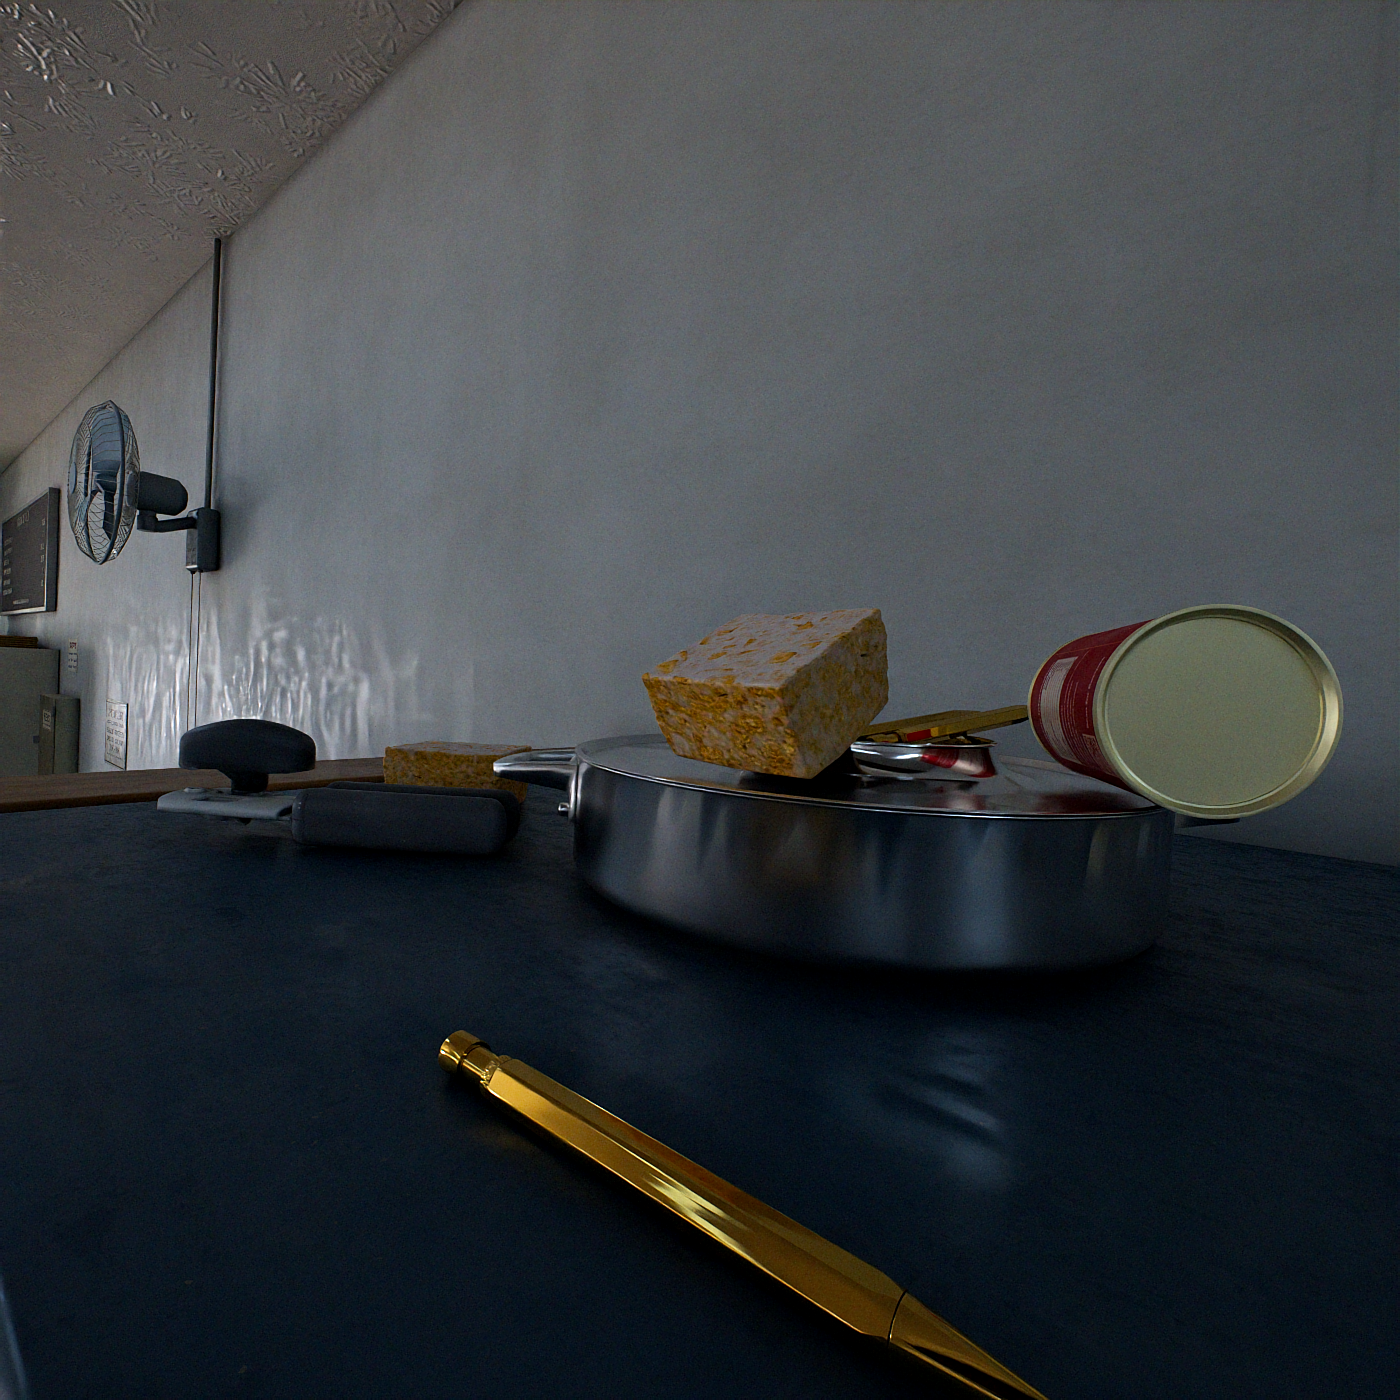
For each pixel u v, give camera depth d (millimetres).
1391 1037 214
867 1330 99
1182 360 571
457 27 1262
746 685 260
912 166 718
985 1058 190
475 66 1224
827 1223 128
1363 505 501
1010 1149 152
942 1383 94
